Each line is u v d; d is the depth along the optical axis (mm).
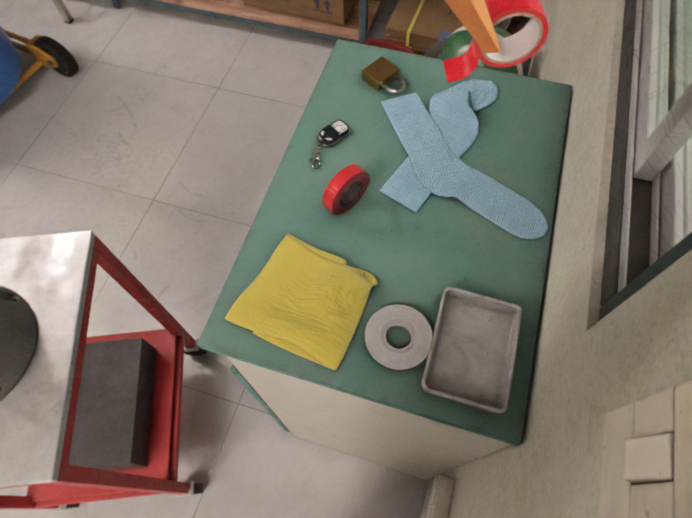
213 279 1683
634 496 267
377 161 775
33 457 732
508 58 445
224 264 1708
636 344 376
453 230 715
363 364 628
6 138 1987
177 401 1298
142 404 1217
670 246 462
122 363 1227
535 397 595
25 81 2132
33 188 1871
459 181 748
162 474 1202
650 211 513
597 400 418
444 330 644
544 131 796
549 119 808
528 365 623
